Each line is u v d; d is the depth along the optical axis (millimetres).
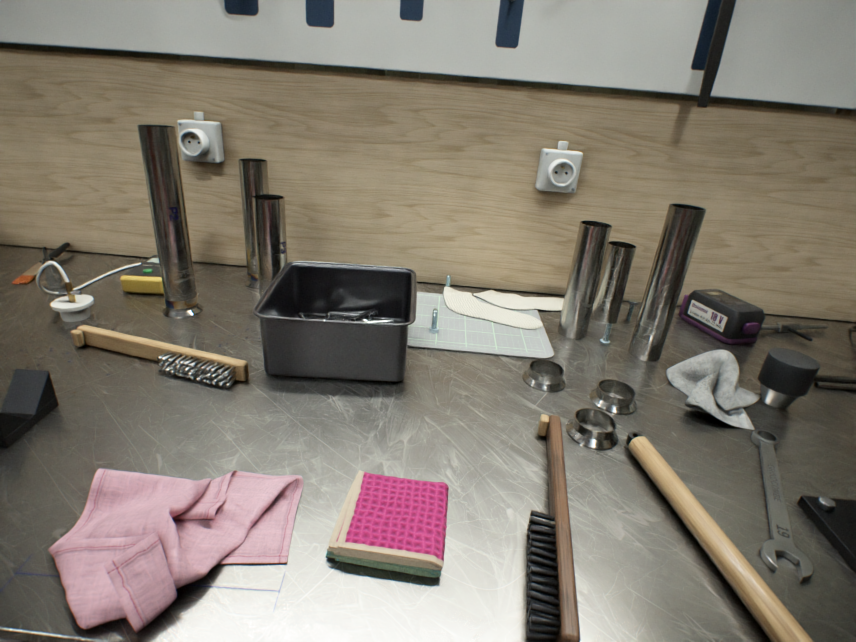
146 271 893
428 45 848
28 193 1026
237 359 651
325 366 662
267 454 528
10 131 974
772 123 881
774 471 550
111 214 1034
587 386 708
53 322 767
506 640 362
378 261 1040
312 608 374
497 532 454
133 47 879
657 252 745
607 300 906
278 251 807
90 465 493
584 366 763
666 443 598
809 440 625
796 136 887
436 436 578
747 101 980
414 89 896
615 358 796
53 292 822
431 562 399
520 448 569
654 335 776
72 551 376
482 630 368
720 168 919
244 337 768
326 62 870
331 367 663
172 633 349
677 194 944
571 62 845
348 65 870
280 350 651
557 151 896
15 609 355
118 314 809
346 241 1026
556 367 721
